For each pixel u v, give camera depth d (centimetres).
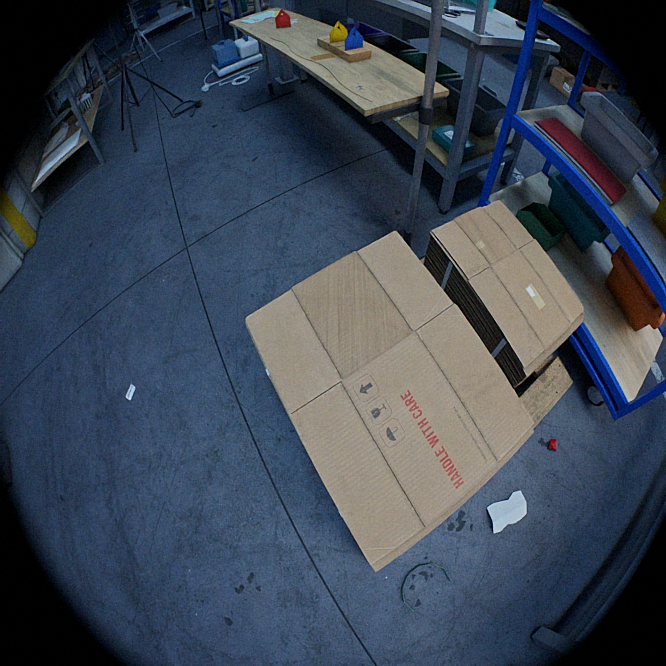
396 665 66.9
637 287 74.9
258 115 171.1
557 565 74.2
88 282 127.7
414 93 74.1
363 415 60.0
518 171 145.2
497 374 61.8
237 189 142.9
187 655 66.7
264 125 165.3
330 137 156.2
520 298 68.7
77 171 176.8
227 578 79.9
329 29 101.9
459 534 83.4
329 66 82.9
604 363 79.7
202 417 100.9
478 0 54.4
